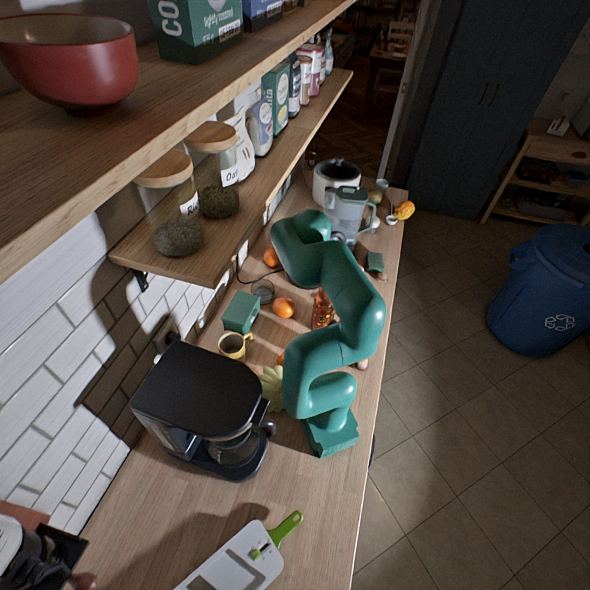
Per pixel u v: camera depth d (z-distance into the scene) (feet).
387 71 15.912
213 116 2.879
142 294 2.544
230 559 2.422
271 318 3.989
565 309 6.148
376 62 14.164
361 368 3.535
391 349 7.302
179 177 1.714
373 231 5.133
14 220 0.832
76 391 2.122
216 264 2.070
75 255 1.855
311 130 3.439
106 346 2.291
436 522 5.229
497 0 6.975
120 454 2.808
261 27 2.346
